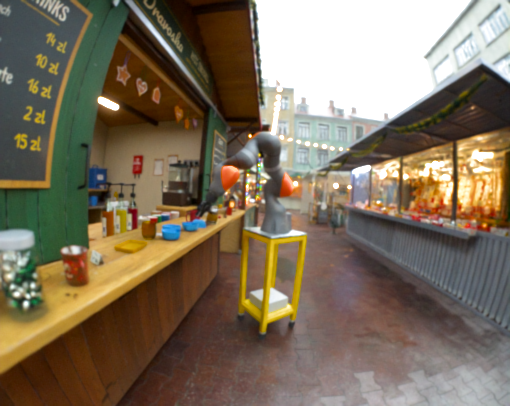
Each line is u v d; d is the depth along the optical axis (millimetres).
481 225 1642
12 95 270
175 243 969
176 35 1129
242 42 1670
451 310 1547
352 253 4302
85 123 598
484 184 2956
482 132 1396
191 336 1490
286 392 959
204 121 2120
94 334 662
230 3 1232
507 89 622
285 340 1531
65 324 271
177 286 1619
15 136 314
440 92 1163
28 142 364
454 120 1483
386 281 2680
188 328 1596
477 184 3128
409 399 687
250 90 2320
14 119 298
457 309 1525
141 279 581
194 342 1417
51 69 374
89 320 652
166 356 1192
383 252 4079
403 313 1748
